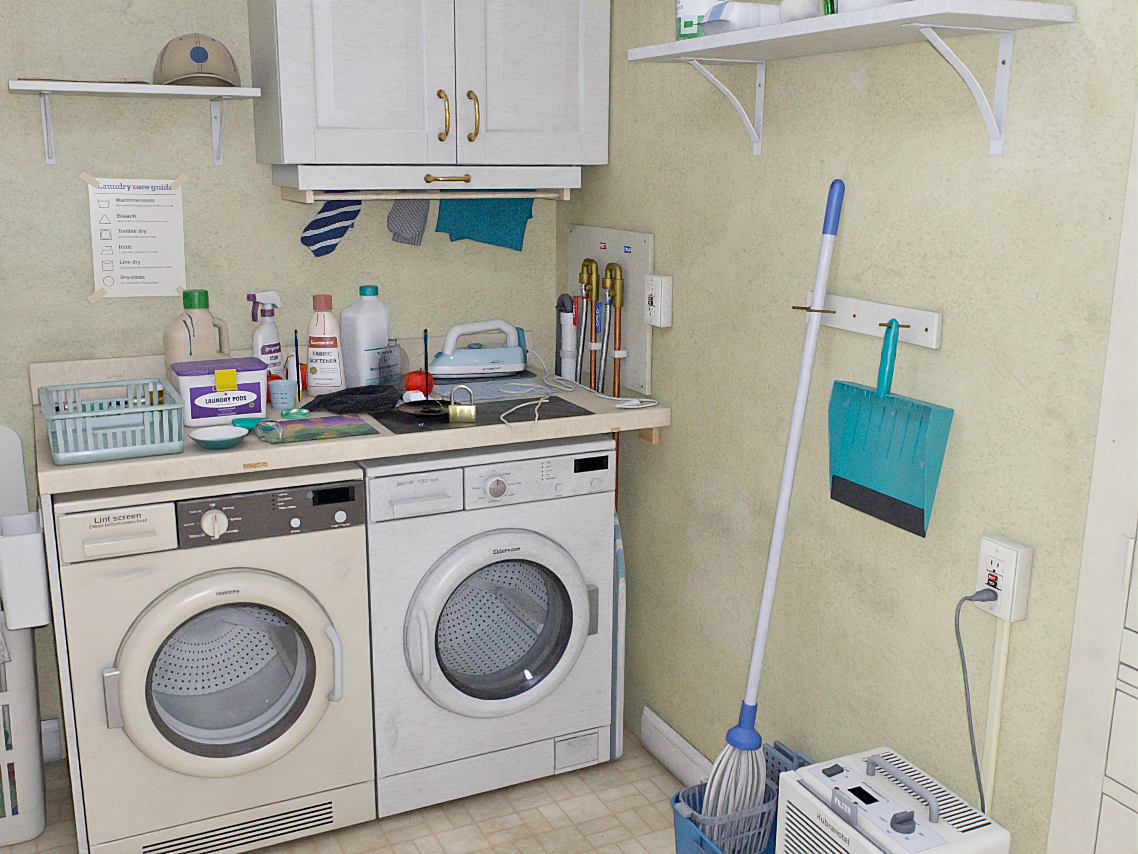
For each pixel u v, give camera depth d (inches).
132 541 84.78
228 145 106.27
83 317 104.00
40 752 98.33
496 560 98.56
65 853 96.64
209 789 93.28
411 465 94.84
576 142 108.01
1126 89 58.57
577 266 117.49
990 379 68.81
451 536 97.96
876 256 76.97
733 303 93.15
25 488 103.23
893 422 75.06
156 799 91.48
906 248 74.28
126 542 84.61
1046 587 66.44
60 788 106.56
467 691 100.50
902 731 79.23
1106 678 62.28
